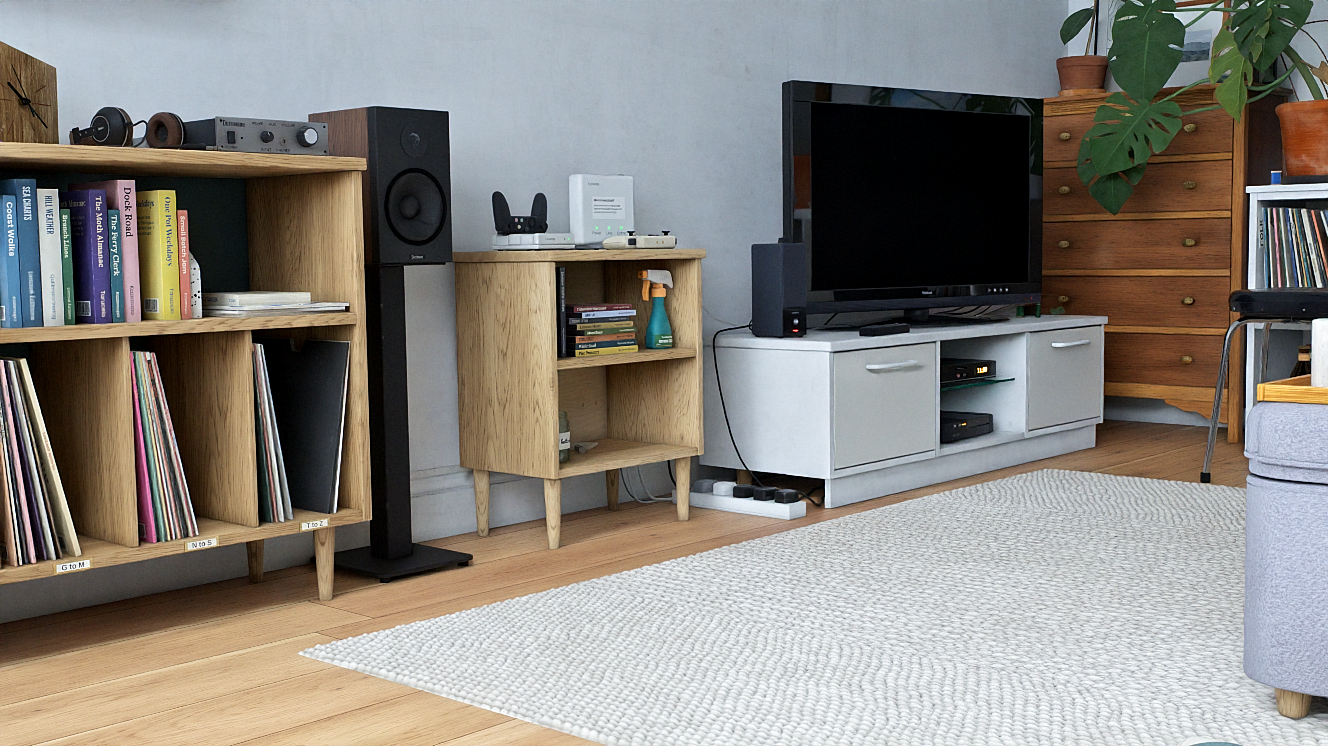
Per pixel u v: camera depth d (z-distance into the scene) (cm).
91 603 264.3
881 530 319.4
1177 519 328.1
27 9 252.6
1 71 233.8
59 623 252.4
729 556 296.4
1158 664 215.4
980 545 303.1
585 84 351.0
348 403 266.9
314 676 218.6
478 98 327.0
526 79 337.2
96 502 241.8
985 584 267.9
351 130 278.9
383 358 287.2
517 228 318.5
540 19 339.5
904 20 448.9
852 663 218.6
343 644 233.3
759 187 401.3
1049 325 423.0
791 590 265.7
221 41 279.9
